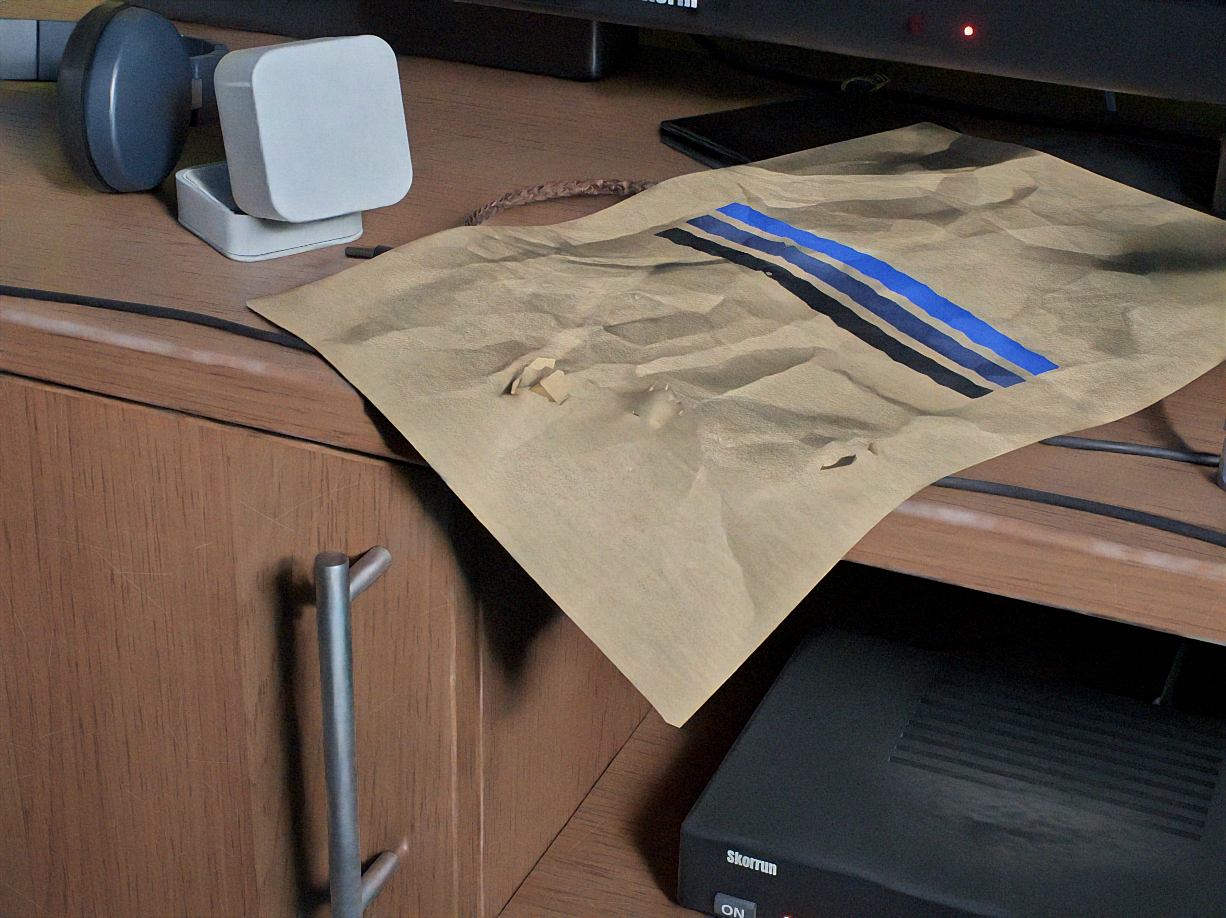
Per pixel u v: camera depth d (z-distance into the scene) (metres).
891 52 0.775
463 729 0.711
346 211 0.719
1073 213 0.763
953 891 0.723
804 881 0.742
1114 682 0.929
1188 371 0.660
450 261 0.725
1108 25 0.738
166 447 0.702
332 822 0.693
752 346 0.675
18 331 0.702
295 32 1.007
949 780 0.783
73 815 0.802
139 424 0.703
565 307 0.690
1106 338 0.678
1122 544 0.573
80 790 0.795
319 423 0.666
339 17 0.993
